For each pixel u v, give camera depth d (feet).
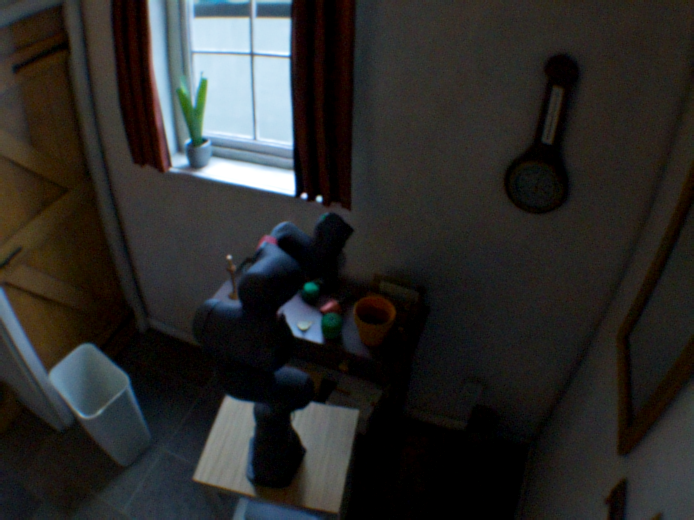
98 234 7.254
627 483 3.131
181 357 8.591
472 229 5.405
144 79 5.332
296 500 4.368
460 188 5.147
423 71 4.479
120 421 6.162
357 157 5.351
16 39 4.359
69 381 6.433
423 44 4.300
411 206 5.505
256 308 3.169
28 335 6.063
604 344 5.079
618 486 3.192
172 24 5.469
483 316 6.113
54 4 4.619
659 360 3.225
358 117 5.039
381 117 4.951
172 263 7.674
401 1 4.085
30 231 5.674
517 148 4.630
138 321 8.751
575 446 4.953
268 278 3.196
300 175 5.561
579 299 5.432
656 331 3.453
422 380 7.274
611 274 5.066
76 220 6.655
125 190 7.021
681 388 2.765
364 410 6.779
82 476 6.425
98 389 7.038
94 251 7.254
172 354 8.626
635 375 3.676
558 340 5.915
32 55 4.692
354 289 6.327
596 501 3.638
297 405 3.969
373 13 4.252
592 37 3.640
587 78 3.906
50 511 5.796
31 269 5.852
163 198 6.820
